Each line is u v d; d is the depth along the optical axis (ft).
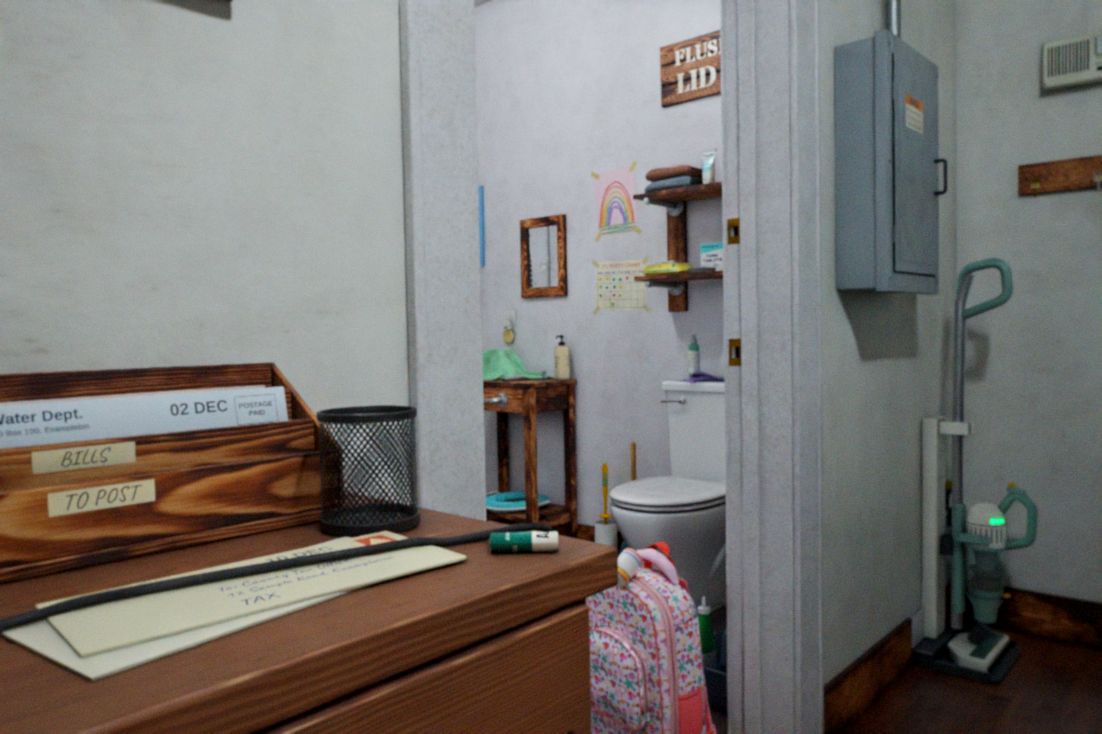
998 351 8.360
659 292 11.120
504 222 13.041
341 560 1.847
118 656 1.333
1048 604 8.115
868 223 6.057
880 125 5.939
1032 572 8.239
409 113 3.124
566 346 12.078
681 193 10.095
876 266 6.006
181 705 1.193
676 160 10.843
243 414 2.392
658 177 10.318
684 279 10.379
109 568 1.880
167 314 2.508
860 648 6.742
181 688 1.227
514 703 1.698
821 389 5.934
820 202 5.879
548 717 1.778
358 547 1.868
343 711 1.387
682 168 10.061
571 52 11.961
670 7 10.796
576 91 11.931
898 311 7.296
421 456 3.179
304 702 1.345
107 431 2.129
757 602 5.924
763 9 5.721
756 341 5.840
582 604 1.888
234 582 1.697
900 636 7.327
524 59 12.592
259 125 2.725
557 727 1.801
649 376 11.293
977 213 8.433
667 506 8.507
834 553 6.314
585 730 1.874
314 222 2.886
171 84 2.506
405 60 3.126
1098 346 7.776
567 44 12.004
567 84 12.039
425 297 3.182
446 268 3.280
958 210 8.553
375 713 1.436
